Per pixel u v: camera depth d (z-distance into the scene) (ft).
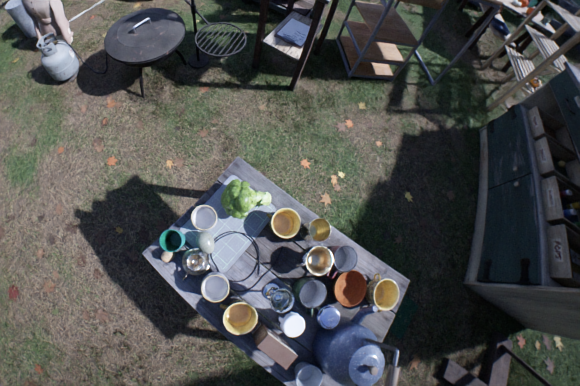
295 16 5.894
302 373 1.054
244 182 2.255
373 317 1.262
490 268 1.512
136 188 4.318
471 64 5.128
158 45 4.838
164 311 2.725
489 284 1.376
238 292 1.756
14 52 7.901
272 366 1.168
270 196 2.273
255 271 1.884
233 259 1.998
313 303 1.460
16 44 8.221
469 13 7.122
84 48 7.416
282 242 2.050
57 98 6.108
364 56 4.962
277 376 1.089
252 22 7.454
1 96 6.378
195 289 1.821
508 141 2.480
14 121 5.641
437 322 1.581
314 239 1.931
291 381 1.029
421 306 1.872
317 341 1.210
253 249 2.049
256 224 2.226
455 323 1.439
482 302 1.449
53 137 5.245
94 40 7.667
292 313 1.406
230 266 1.950
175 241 2.178
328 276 1.606
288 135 4.756
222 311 1.636
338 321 1.210
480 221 2.297
